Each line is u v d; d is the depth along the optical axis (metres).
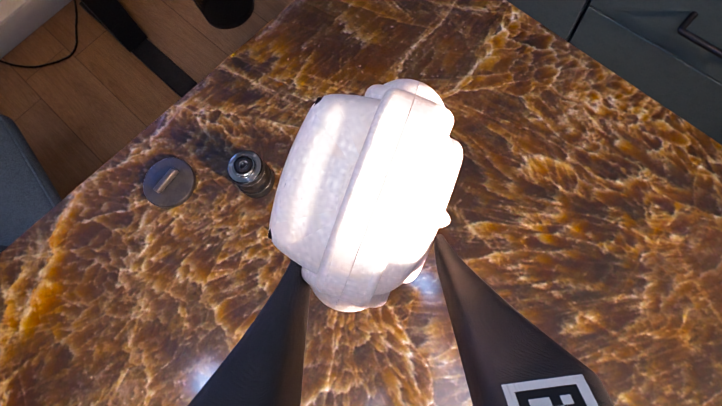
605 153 0.542
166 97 1.527
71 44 1.633
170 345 0.522
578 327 0.487
